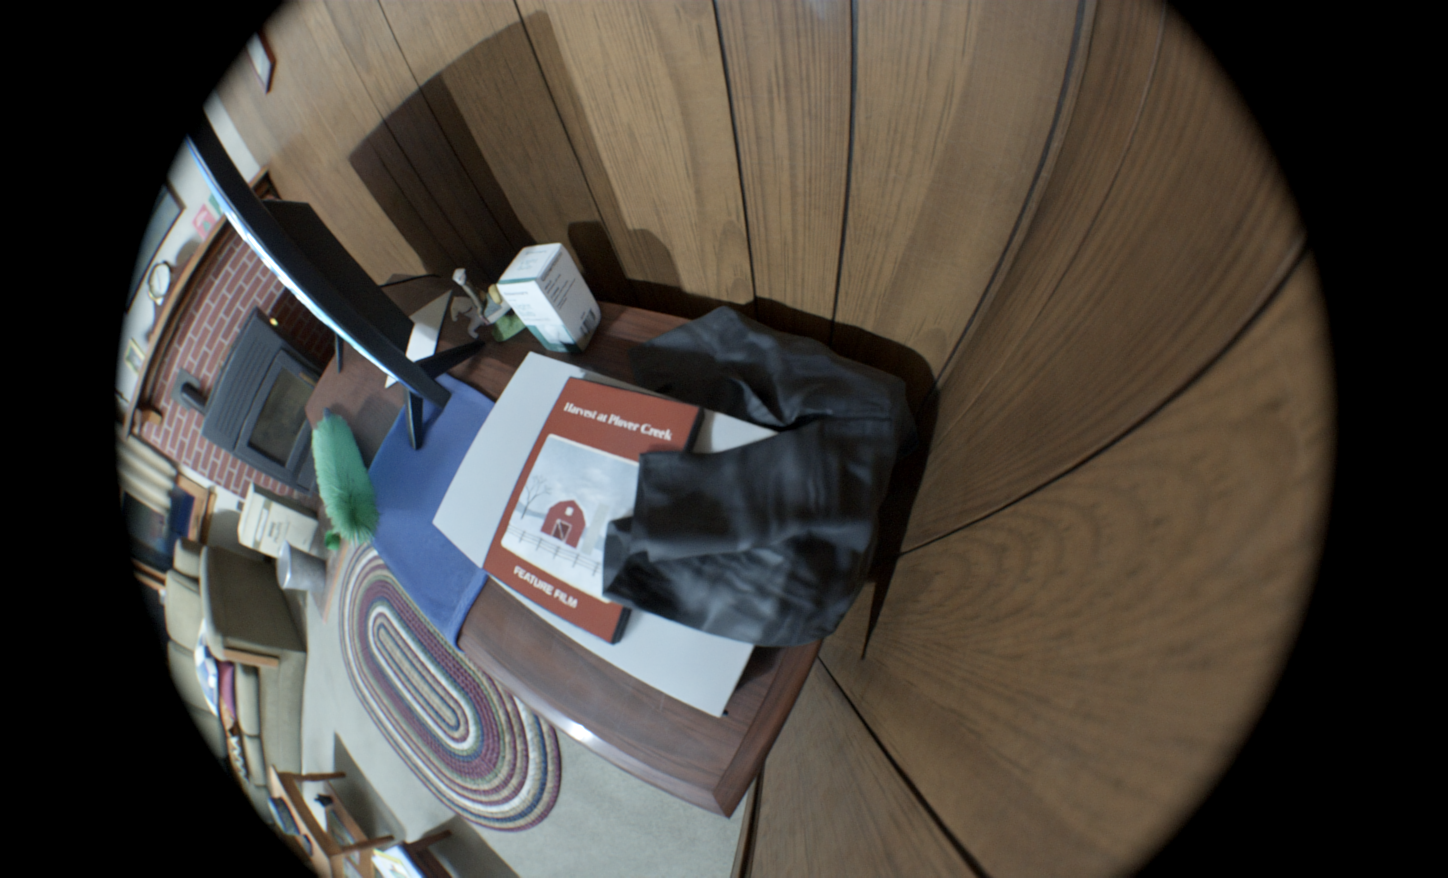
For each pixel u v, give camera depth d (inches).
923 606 9.97
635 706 9.46
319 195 22.41
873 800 5.53
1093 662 2.54
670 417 11.31
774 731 8.82
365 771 19.93
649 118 10.70
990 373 10.75
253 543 25.46
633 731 9.04
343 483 11.36
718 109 9.69
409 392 13.81
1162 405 2.77
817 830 6.64
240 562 25.87
